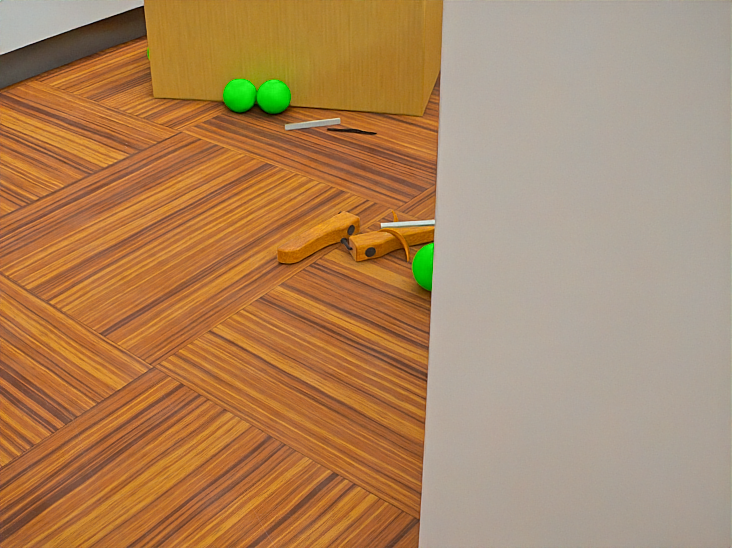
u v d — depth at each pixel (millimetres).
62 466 871
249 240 1233
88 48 1873
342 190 1353
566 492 541
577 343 486
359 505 835
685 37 373
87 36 1859
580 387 498
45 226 1269
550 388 512
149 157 1452
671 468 481
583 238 454
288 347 1037
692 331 436
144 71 1786
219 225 1268
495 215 483
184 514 823
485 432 562
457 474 597
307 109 1610
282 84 1565
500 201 477
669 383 458
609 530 532
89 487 849
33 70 1780
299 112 1599
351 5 1494
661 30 379
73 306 1103
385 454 892
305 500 840
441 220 508
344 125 1551
